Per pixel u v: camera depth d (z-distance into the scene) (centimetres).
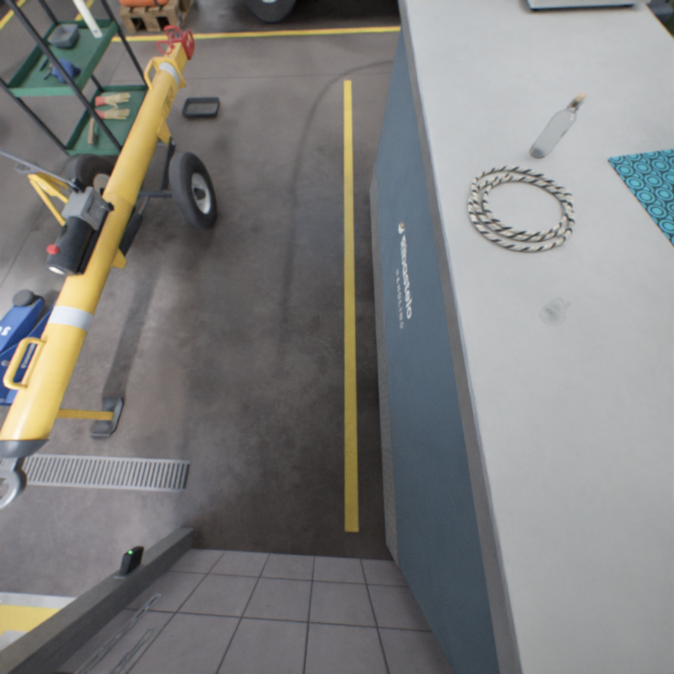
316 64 229.9
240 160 190.4
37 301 141.6
